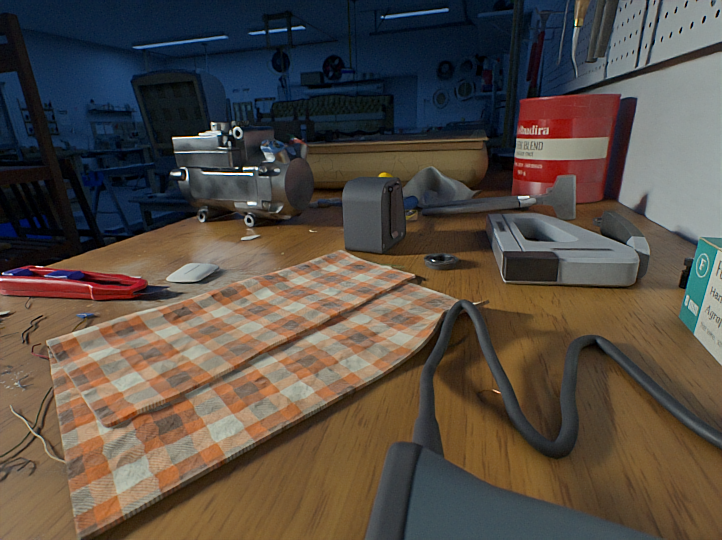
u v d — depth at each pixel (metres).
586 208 0.622
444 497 0.102
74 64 8.365
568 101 0.615
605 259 0.321
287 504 0.151
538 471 0.161
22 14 6.575
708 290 0.243
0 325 0.308
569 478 0.157
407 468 0.114
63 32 7.790
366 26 8.296
